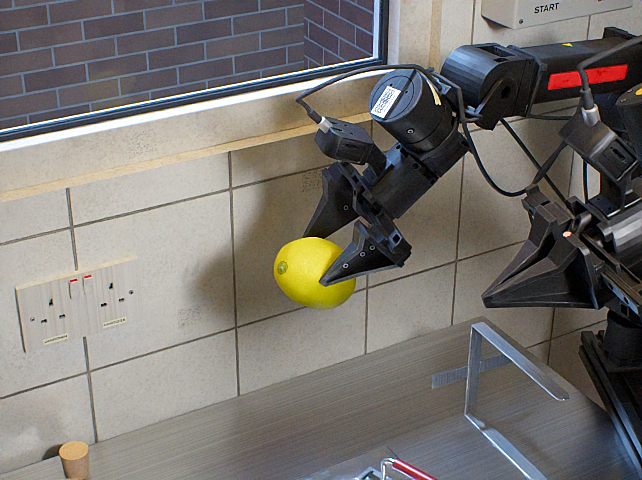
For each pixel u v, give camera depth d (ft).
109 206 4.270
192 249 4.545
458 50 3.769
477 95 3.656
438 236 5.209
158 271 4.507
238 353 4.899
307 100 4.609
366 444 4.668
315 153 4.652
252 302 4.818
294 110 4.598
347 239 4.937
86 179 4.209
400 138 3.621
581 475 4.506
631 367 4.892
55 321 4.333
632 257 2.751
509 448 4.639
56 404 4.530
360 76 4.703
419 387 5.014
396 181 3.710
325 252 3.795
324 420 4.805
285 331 4.982
